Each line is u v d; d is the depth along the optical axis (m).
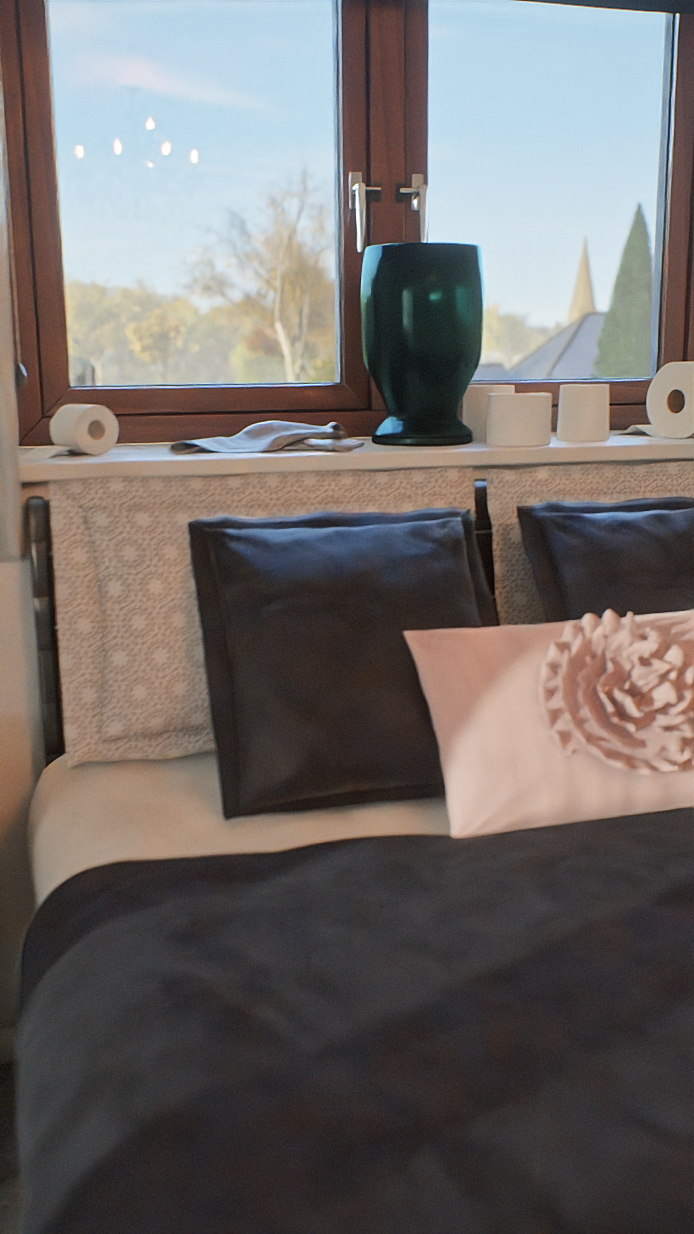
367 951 1.153
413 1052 0.987
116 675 1.716
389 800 1.585
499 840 1.411
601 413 2.174
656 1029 1.018
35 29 2.052
